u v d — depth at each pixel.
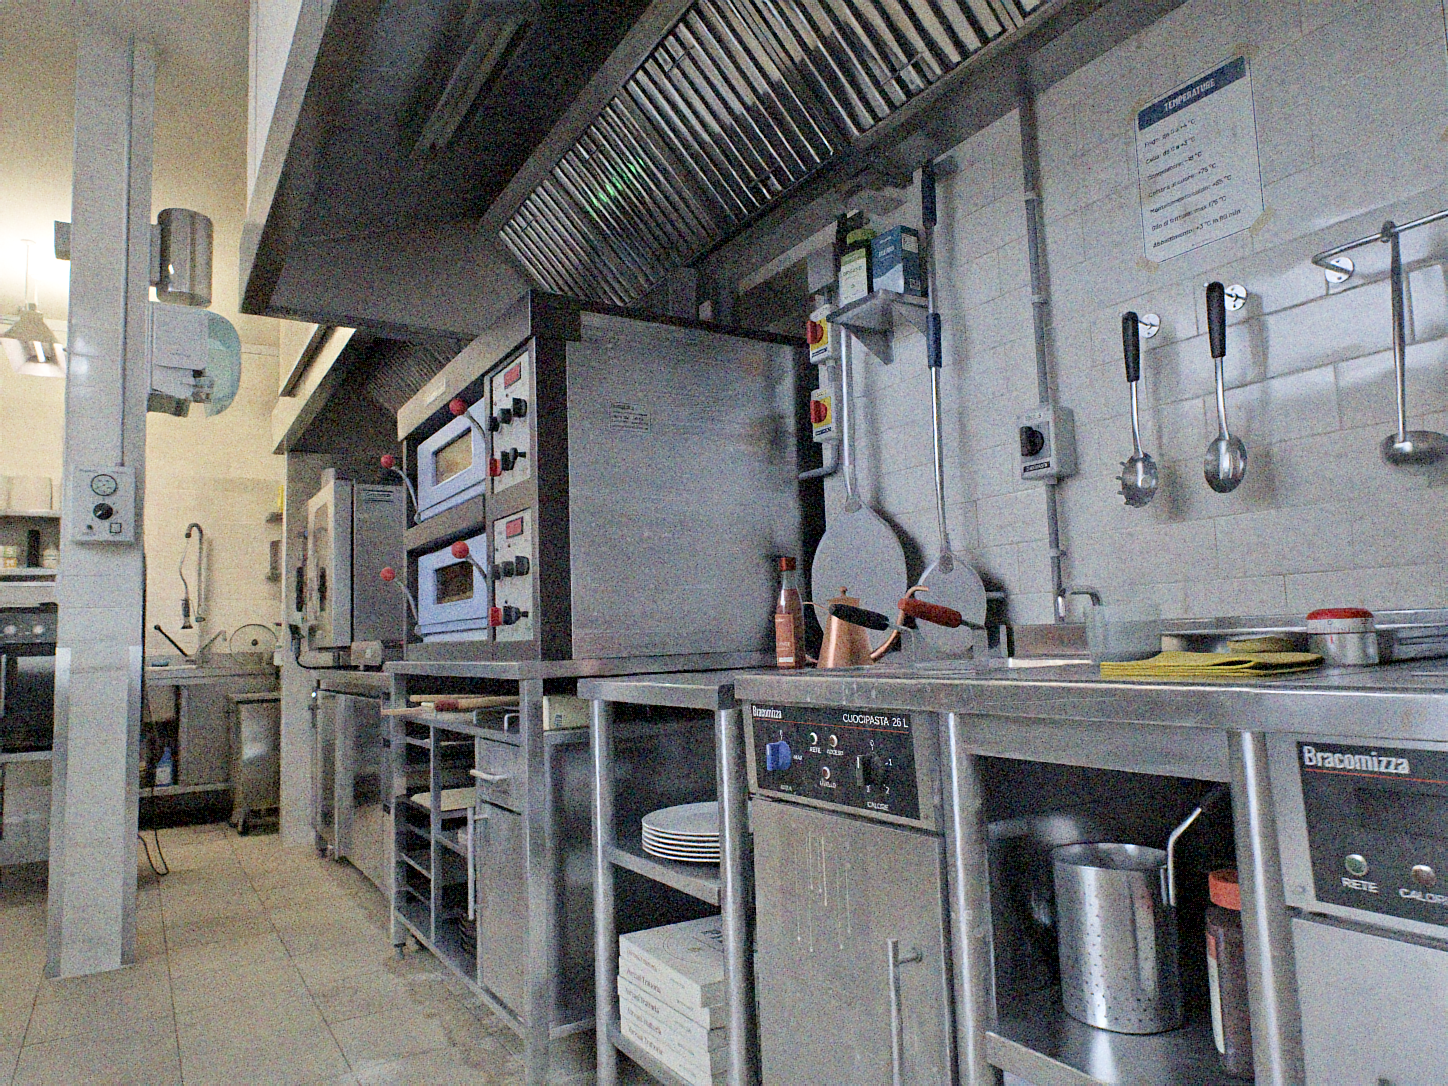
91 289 3.054
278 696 5.075
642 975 1.747
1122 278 1.684
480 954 2.200
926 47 1.876
